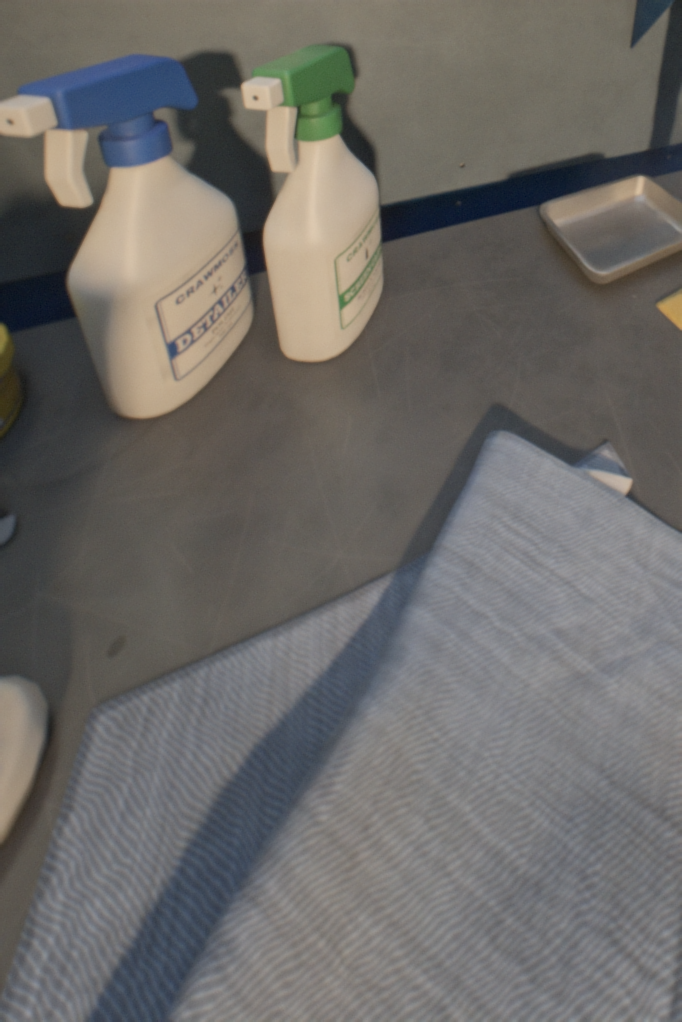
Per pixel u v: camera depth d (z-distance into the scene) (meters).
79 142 0.259
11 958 0.161
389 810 0.184
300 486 0.291
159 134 0.298
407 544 0.270
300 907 0.162
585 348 0.398
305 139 0.335
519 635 0.233
